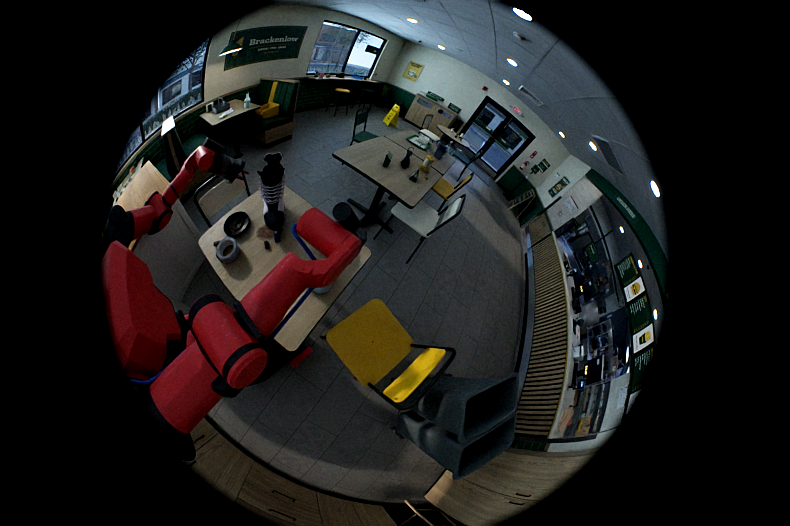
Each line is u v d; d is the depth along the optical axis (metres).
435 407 0.715
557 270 1.990
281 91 1.408
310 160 2.060
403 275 1.778
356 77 2.743
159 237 0.400
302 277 0.252
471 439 0.462
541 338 1.647
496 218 3.285
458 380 0.974
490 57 1.112
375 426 1.035
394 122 3.583
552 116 1.531
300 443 0.755
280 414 0.834
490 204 3.491
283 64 1.304
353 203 1.914
